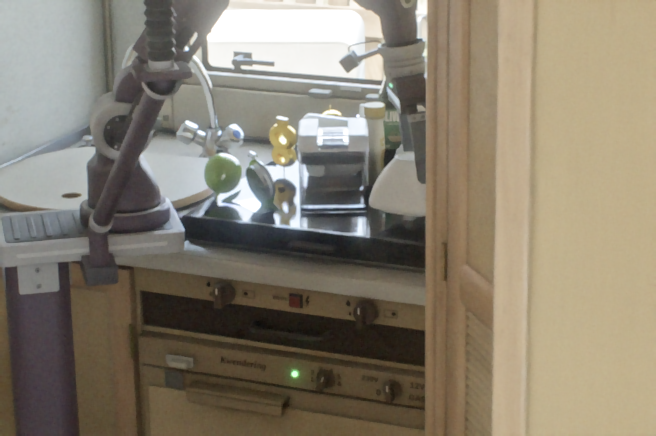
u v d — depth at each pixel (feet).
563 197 2.864
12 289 7.987
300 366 8.474
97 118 7.837
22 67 9.971
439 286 7.433
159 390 8.843
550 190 2.870
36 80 10.122
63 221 8.097
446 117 7.154
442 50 7.098
